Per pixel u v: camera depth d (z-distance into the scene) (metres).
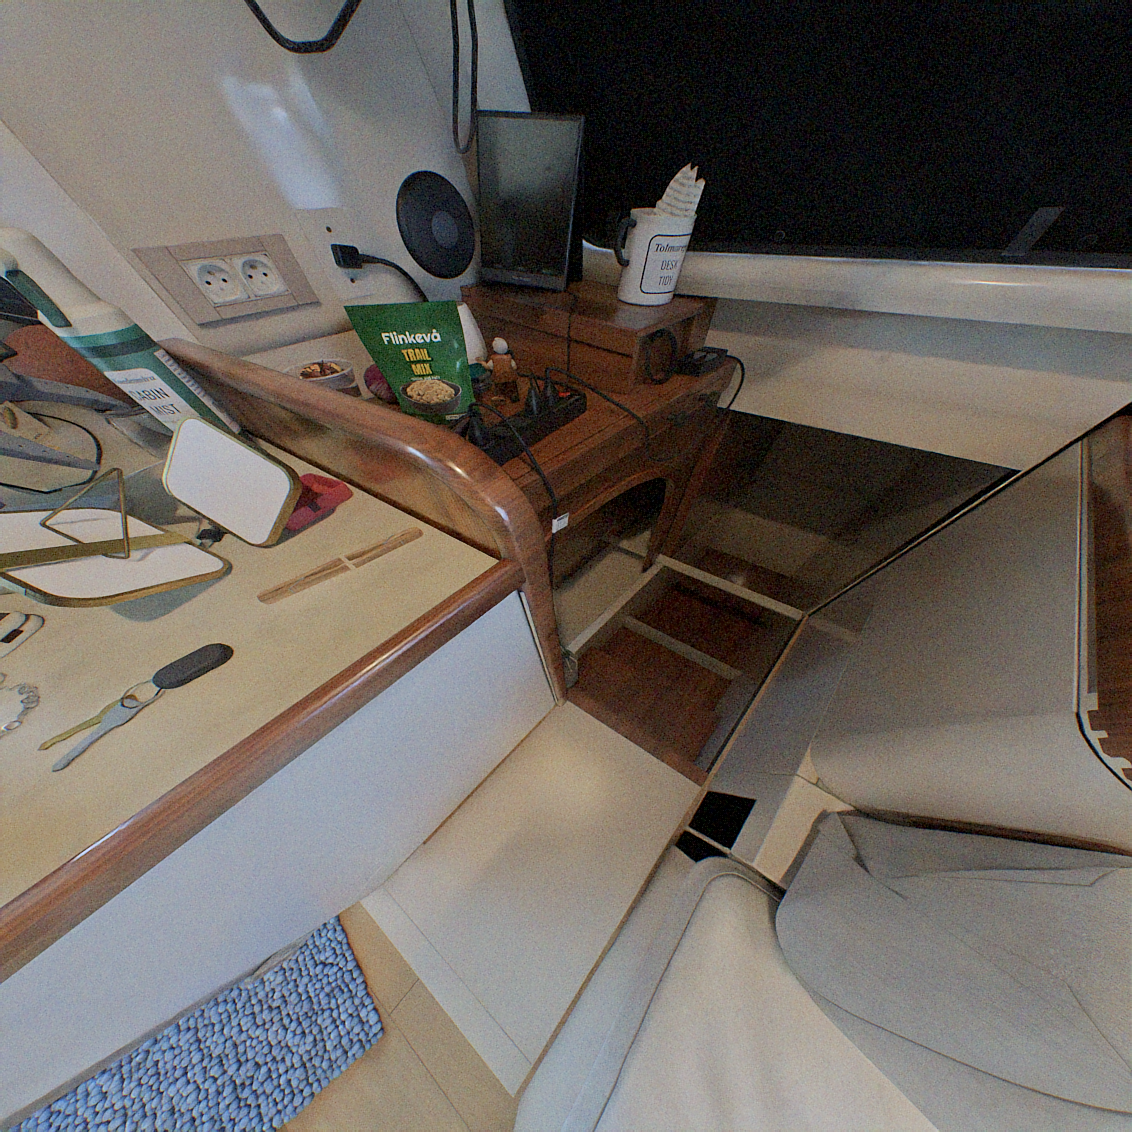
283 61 0.392
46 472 0.486
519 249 0.613
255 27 0.368
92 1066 0.323
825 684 0.741
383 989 0.701
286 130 0.421
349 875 0.527
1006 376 0.568
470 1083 0.624
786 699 0.870
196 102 0.370
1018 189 0.411
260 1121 0.600
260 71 0.386
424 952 0.731
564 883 0.795
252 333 0.503
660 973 0.462
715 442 0.992
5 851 0.201
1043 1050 0.213
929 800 0.415
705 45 0.424
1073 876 0.258
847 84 0.401
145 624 0.305
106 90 0.334
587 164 0.594
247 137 0.404
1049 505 0.522
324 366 0.503
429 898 0.786
